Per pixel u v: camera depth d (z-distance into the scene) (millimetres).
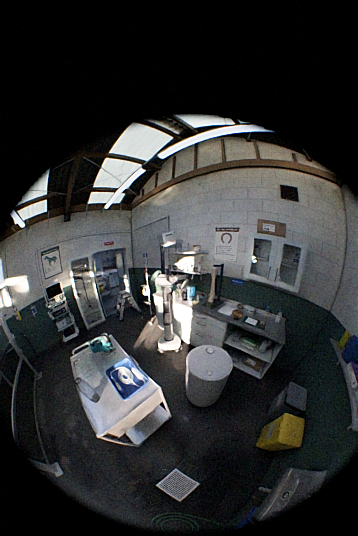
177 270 2181
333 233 481
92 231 1917
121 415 526
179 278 1474
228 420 1172
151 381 767
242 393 1492
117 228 2425
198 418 1216
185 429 1091
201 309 1743
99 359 876
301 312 1291
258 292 1635
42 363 1381
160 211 1933
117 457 650
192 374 1050
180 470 651
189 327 2102
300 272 928
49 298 1560
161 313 2472
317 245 754
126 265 3282
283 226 819
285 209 780
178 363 1990
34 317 1293
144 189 1770
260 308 1717
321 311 1058
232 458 744
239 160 547
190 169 1028
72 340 2235
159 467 659
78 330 2401
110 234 2368
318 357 999
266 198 839
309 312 1201
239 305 1869
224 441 942
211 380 949
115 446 763
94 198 1334
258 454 718
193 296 2200
